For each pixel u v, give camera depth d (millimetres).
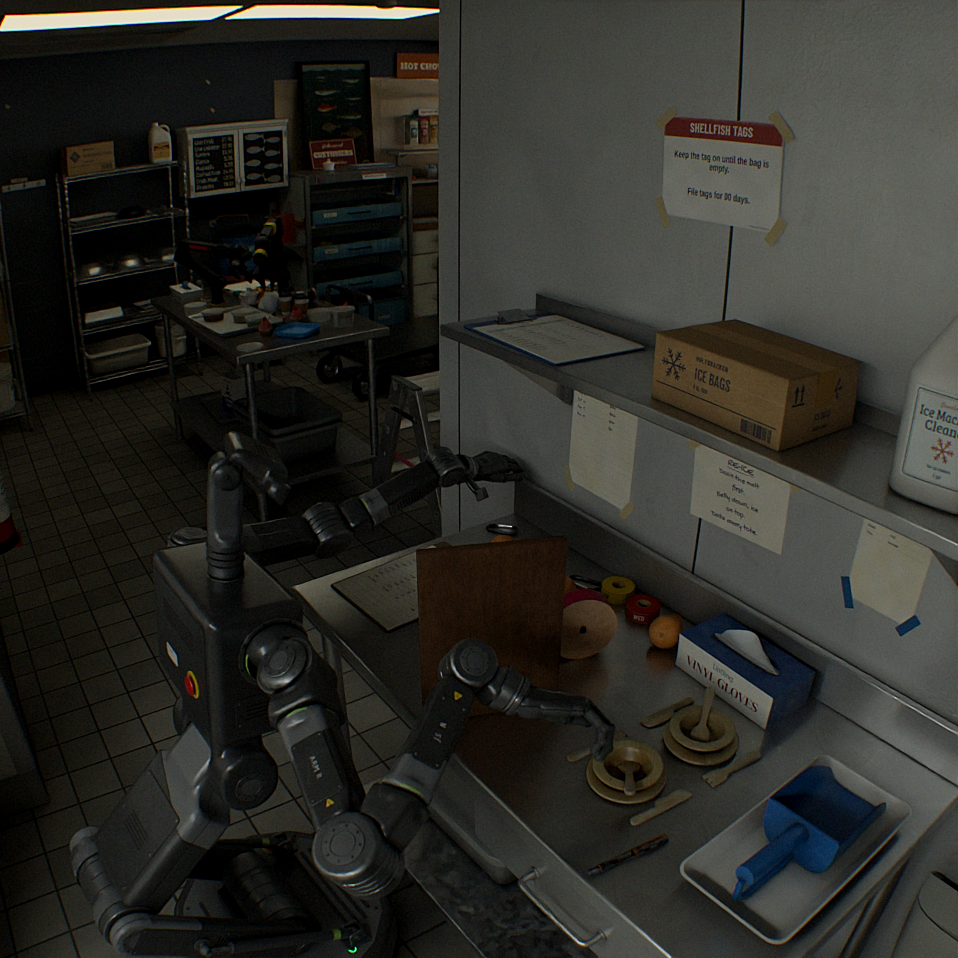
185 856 1362
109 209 5477
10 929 1821
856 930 1432
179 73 5376
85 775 2376
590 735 1412
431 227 6633
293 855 1878
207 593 1283
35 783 2200
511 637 1398
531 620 1391
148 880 1328
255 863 1714
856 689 1393
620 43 1481
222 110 5691
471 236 2048
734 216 1392
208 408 4553
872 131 1127
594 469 1888
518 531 2070
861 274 1223
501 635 1392
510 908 1781
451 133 2004
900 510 1002
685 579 1702
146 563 3570
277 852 1877
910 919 1296
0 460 4583
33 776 2189
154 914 1340
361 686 2869
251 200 6123
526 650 1417
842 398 1213
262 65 5724
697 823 1219
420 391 3346
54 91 4890
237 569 1335
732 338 1295
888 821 1183
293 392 4336
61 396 5611
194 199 5845
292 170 6223
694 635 1551
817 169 1230
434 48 6500
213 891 1755
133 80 5196
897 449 1033
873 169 1147
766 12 1203
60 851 2083
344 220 6127
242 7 3600
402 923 1976
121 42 4530
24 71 4712
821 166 1222
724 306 1473
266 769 1398
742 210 1374
